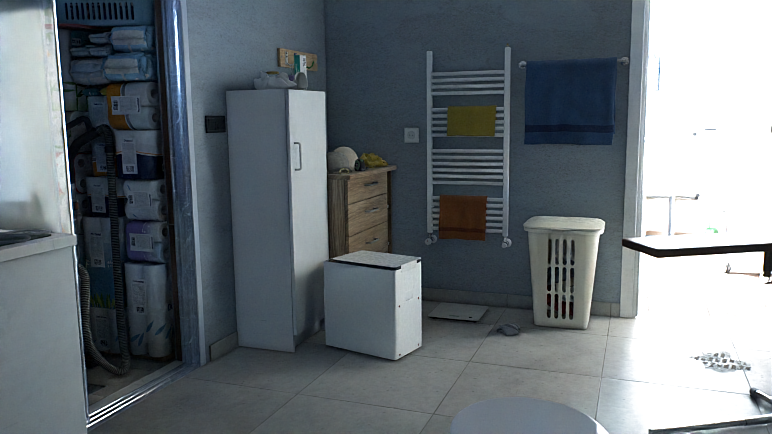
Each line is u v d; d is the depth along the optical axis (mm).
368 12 4151
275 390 2888
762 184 4548
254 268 3358
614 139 3752
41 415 1740
